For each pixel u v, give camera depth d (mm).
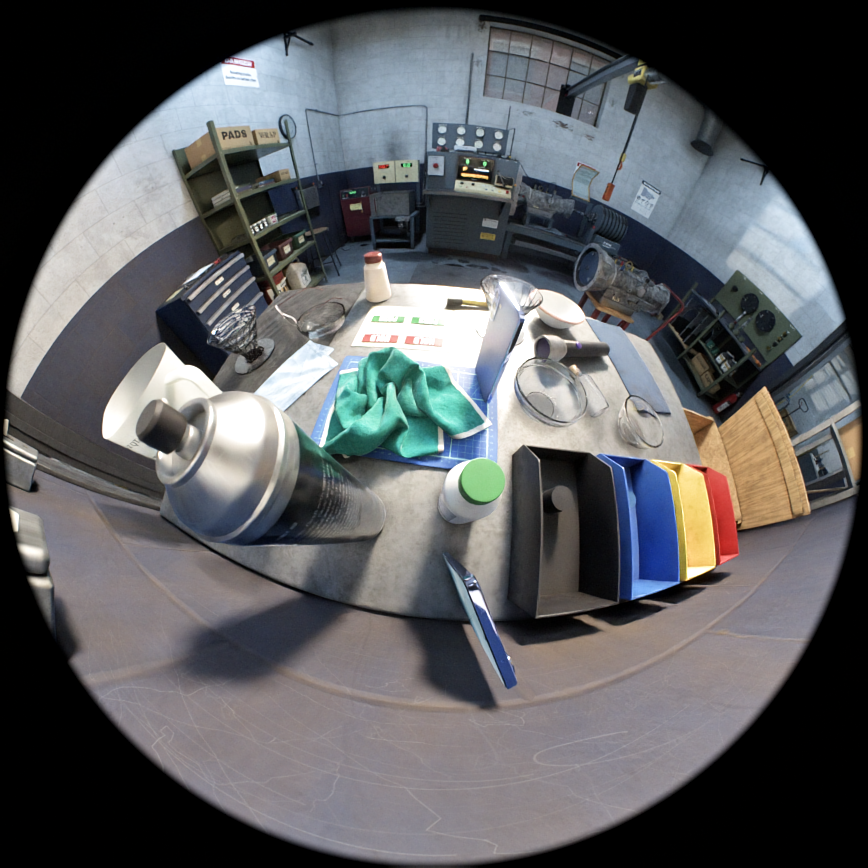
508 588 218
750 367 999
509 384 347
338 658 105
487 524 253
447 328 402
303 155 1131
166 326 785
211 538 51
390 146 1646
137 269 402
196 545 202
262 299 1311
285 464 68
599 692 60
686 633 77
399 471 279
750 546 204
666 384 389
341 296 460
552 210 1804
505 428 311
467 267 2348
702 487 199
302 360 356
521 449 261
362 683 83
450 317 419
